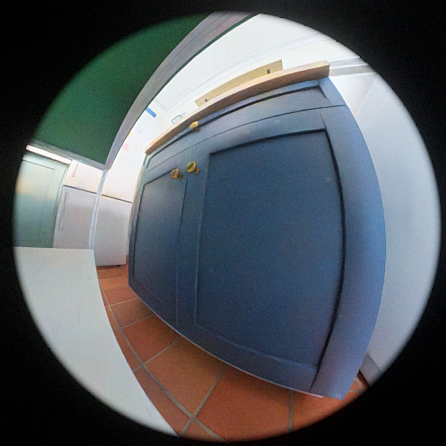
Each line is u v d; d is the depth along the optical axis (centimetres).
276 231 19.3
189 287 26.1
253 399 13.9
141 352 22.5
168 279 30.3
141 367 18.0
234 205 23.9
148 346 25.4
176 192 33.2
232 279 22.0
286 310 16.4
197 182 29.2
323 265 14.9
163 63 14.3
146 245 40.5
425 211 7.7
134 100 24.1
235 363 17.7
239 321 19.9
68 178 47.8
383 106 10.7
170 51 13.2
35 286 10.3
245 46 69.8
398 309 10.2
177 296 27.9
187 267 27.1
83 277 22.5
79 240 57.5
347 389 7.2
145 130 96.9
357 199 12.6
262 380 18.6
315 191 16.7
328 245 14.9
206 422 9.1
